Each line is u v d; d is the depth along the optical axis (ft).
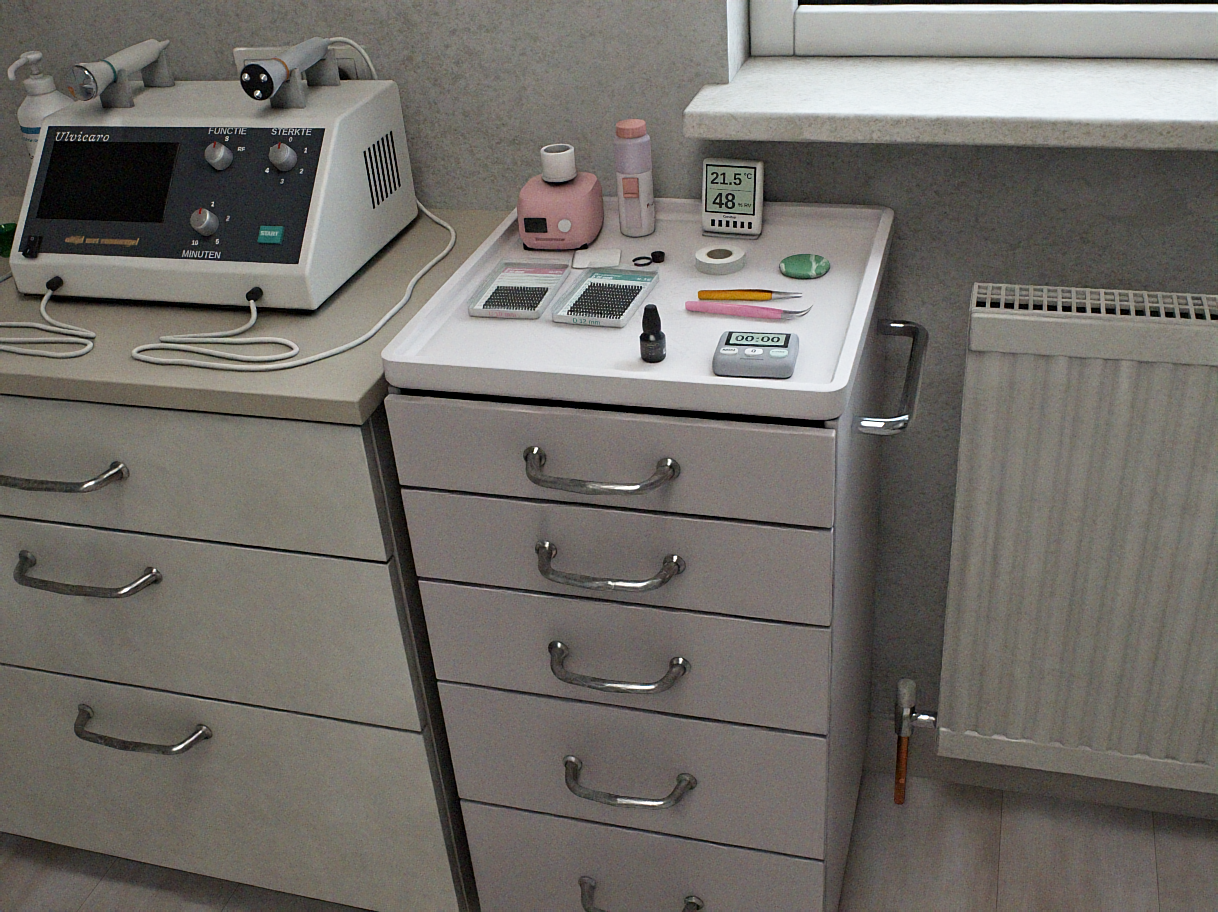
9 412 4.182
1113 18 4.306
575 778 4.249
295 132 4.248
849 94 4.238
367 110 4.404
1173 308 4.202
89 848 5.434
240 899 5.519
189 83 4.776
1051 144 3.932
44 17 5.085
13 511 4.433
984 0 4.483
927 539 5.192
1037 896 5.219
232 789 4.913
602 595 3.900
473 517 3.883
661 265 4.282
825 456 3.423
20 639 4.804
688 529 3.678
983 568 4.820
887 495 5.138
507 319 4.014
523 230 4.437
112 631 4.620
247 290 4.219
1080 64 4.348
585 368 3.565
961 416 4.515
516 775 4.441
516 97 4.700
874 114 4.047
